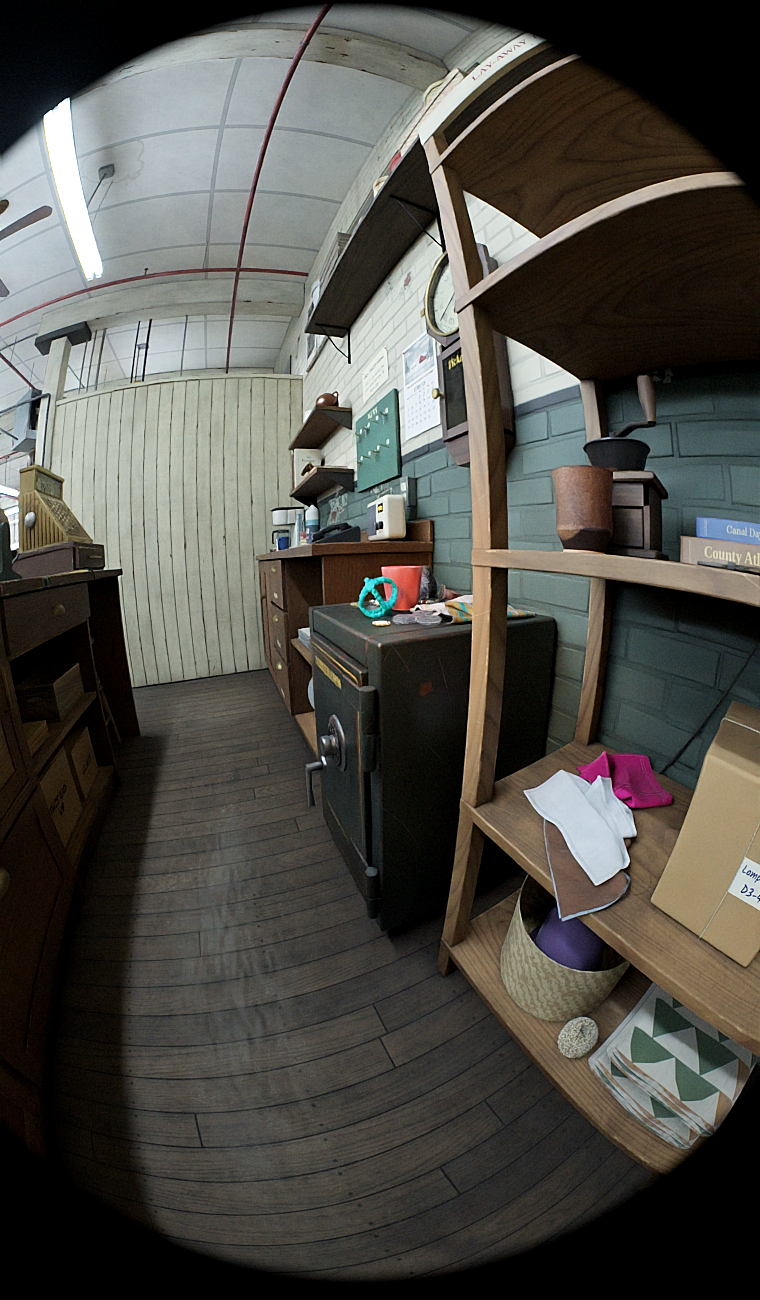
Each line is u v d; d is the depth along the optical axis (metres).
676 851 0.254
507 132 0.179
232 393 2.562
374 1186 0.170
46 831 0.623
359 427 1.699
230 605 2.910
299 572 1.808
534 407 0.731
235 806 1.343
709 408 0.318
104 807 1.165
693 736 0.441
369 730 0.608
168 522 2.576
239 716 2.194
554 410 0.676
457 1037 0.493
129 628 2.584
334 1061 0.460
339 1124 0.315
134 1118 0.201
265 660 2.994
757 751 0.197
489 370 0.415
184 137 0.569
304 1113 0.335
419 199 0.724
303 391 2.779
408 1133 0.288
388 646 0.596
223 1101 0.327
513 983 0.477
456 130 0.365
